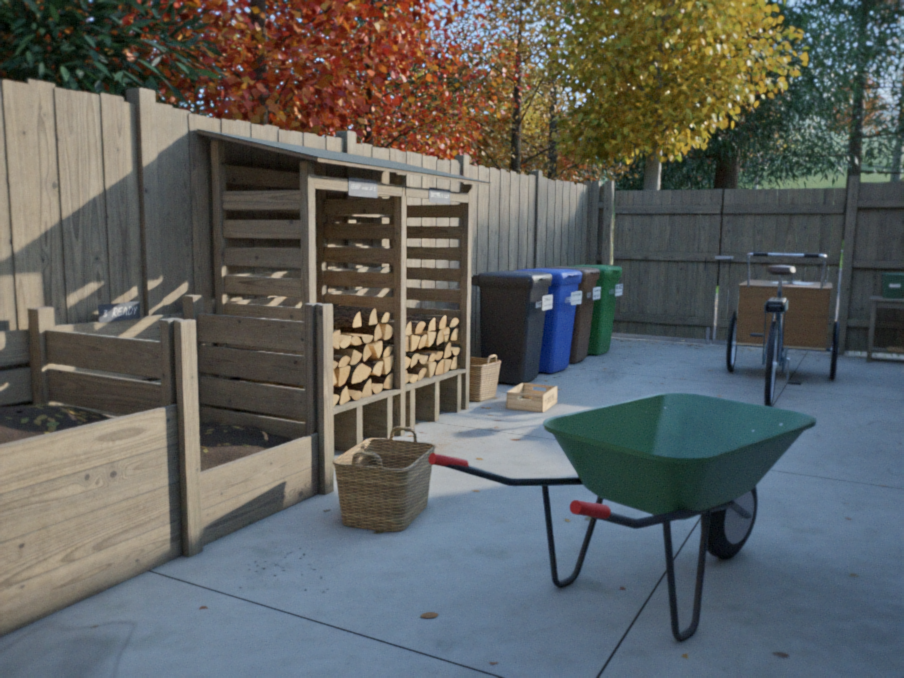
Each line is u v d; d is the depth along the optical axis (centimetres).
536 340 629.4
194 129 388.2
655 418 295.8
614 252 916.5
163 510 276.9
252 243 431.4
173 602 250.2
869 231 790.9
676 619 226.0
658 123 1280.0
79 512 246.9
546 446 441.9
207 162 397.4
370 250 455.4
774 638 232.8
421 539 304.7
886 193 779.4
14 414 263.7
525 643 228.0
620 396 583.5
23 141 311.9
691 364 735.9
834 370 646.8
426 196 463.1
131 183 359.0
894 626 241.0
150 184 364.9
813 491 369.3
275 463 328.0
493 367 562.7
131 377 359.2
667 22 1129.5
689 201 871.9
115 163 350.0
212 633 231.2
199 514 287.3
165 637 228.6
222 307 402.0
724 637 232.9
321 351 345.4
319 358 346.4
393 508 308.4
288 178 443.0
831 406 558.5
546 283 625.6
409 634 232.2
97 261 346.5
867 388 628.4
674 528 319.8
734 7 1059.6
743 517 285.3
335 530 312.7
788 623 242.0
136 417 263.4
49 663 214.0
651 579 271.8
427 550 294.1
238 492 309.8
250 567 277.1
